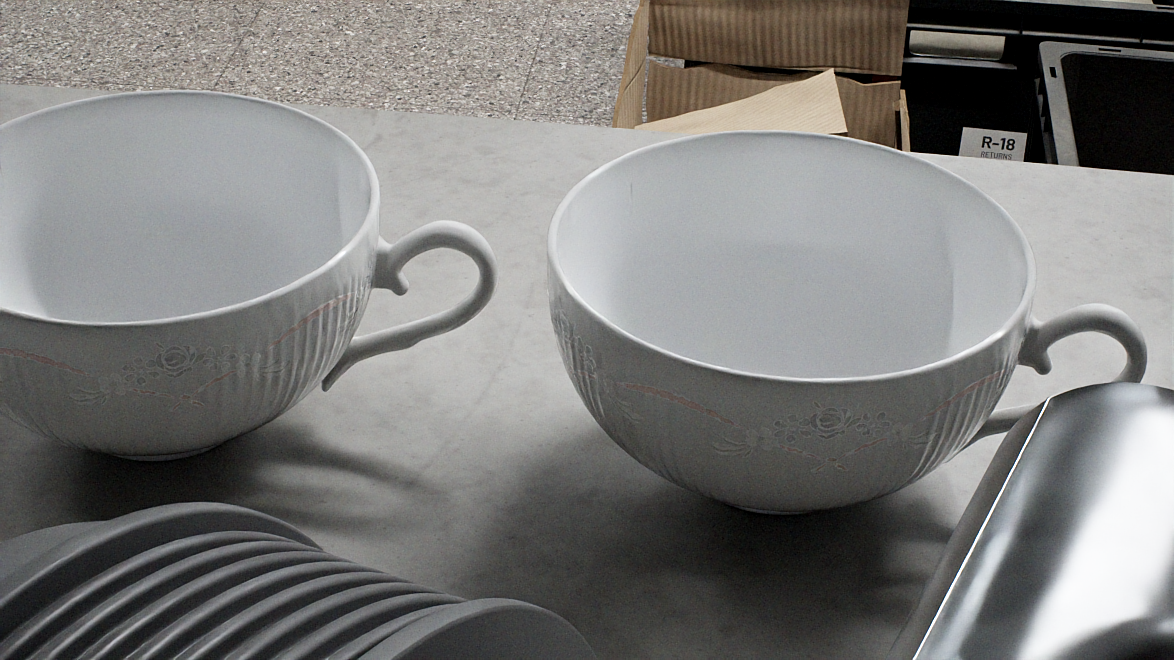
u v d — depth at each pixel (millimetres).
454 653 183
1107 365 504
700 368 403
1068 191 574
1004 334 415
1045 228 557
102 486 457
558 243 448
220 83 2811
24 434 472
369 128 594
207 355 418
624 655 416
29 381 421
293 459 467
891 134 2309
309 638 176
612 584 434
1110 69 2214
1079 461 146
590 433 477
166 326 412
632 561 440
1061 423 152
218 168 500
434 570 436
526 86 2819
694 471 421
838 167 483
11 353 418
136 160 499
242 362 424
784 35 2258
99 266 498
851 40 2255
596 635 421
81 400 421
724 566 439
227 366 422
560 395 489
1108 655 130
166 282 500
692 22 2264
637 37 2229
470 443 473
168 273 501
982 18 2330
